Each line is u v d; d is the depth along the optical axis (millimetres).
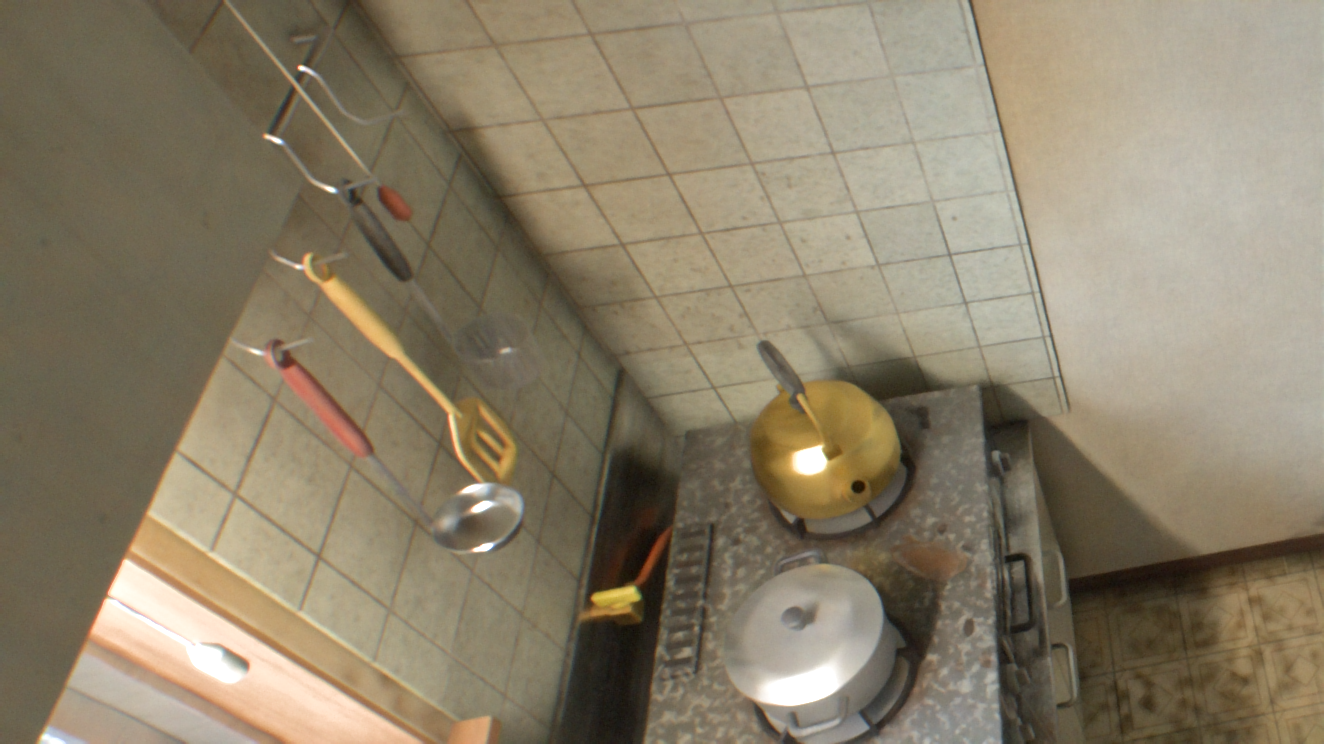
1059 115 1464
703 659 1464
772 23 1280
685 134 1368
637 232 1465
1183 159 1562
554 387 1451
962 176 1500
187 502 869
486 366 1190
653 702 1428
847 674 1311
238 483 921
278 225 520
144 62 461
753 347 1665
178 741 985
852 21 1298
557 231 1439
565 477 1441
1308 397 2048
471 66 1248
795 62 1324
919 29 1323
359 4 1173
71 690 898
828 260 1565
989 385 1837
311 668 973
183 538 867
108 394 420
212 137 490
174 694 943
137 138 451
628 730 1478
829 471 1485
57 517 392
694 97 1332
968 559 1552
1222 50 1437
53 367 400
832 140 1416
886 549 1563
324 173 1085
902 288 1634
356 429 999
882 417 1558
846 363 1730
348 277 1095
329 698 1007
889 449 1553
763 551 1561
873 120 1406
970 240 1589
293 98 1016
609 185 1402
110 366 422
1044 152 1505
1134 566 2389
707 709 1422
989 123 1444
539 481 1377
